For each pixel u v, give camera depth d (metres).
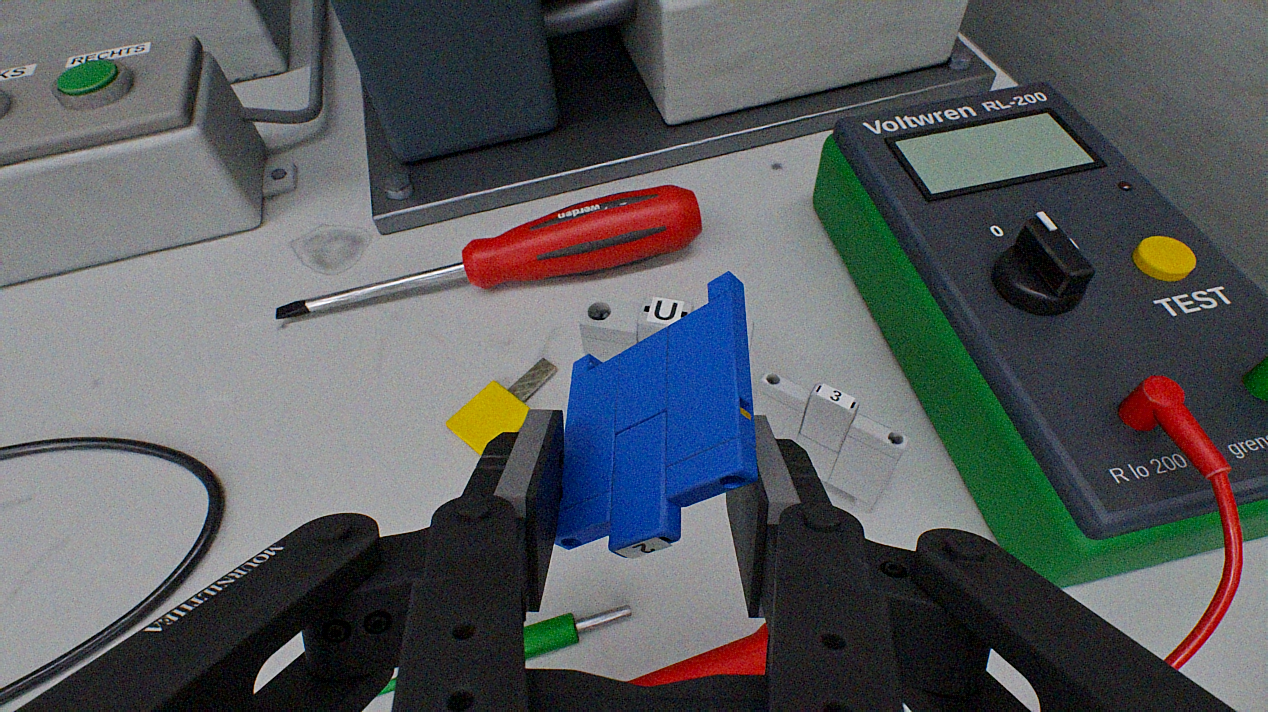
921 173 0.258
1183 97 0.379
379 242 0.325
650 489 0.122
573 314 0.293
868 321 0.282
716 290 0.137
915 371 0.251
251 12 0.385
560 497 0.139
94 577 0.235
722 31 0.311
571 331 0.287
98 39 0.374
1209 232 0.384
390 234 0.328
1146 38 0.391
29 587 0.234
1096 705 0.070
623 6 0.339
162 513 0.248
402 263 0.316
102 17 0.367
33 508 0.252
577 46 0.395
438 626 0.071
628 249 0.290
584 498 0.134
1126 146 0.421
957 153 0.264
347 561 0.089
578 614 0.219
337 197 0.346
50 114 0.286
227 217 0.324
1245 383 0.197
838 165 0.282
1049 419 0.195
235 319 0.301
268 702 0.091
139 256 0.328
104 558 0.239
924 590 0.093
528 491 0.108
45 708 0.066
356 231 0.331
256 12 0.387
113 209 0.305
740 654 0.198
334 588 0.087
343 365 0.283
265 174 0.354
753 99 0.345
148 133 0.286
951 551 0.092
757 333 0.281
